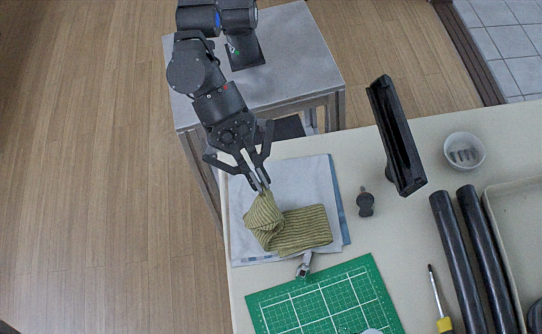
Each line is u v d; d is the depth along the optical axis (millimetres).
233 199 924
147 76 2036
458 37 1958
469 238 828
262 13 1237
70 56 2190
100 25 2290
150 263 1560
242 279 839
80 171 1800
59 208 1717
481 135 944
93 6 2397
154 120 1894
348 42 2012
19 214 1722
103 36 2235
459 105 1772
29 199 1756
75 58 2175
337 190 912
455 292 777
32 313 1489
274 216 798
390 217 871
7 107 2065
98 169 1795
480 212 814
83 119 1947
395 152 807
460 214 856
